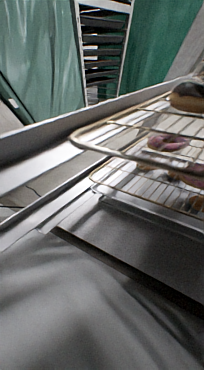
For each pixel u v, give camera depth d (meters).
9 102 0.591
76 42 0.586
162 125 1.237
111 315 0.184
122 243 0.344
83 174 0.217
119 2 0.609
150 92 0.154
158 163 0.071
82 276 0.252
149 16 0.712
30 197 0.655
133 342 0.156
